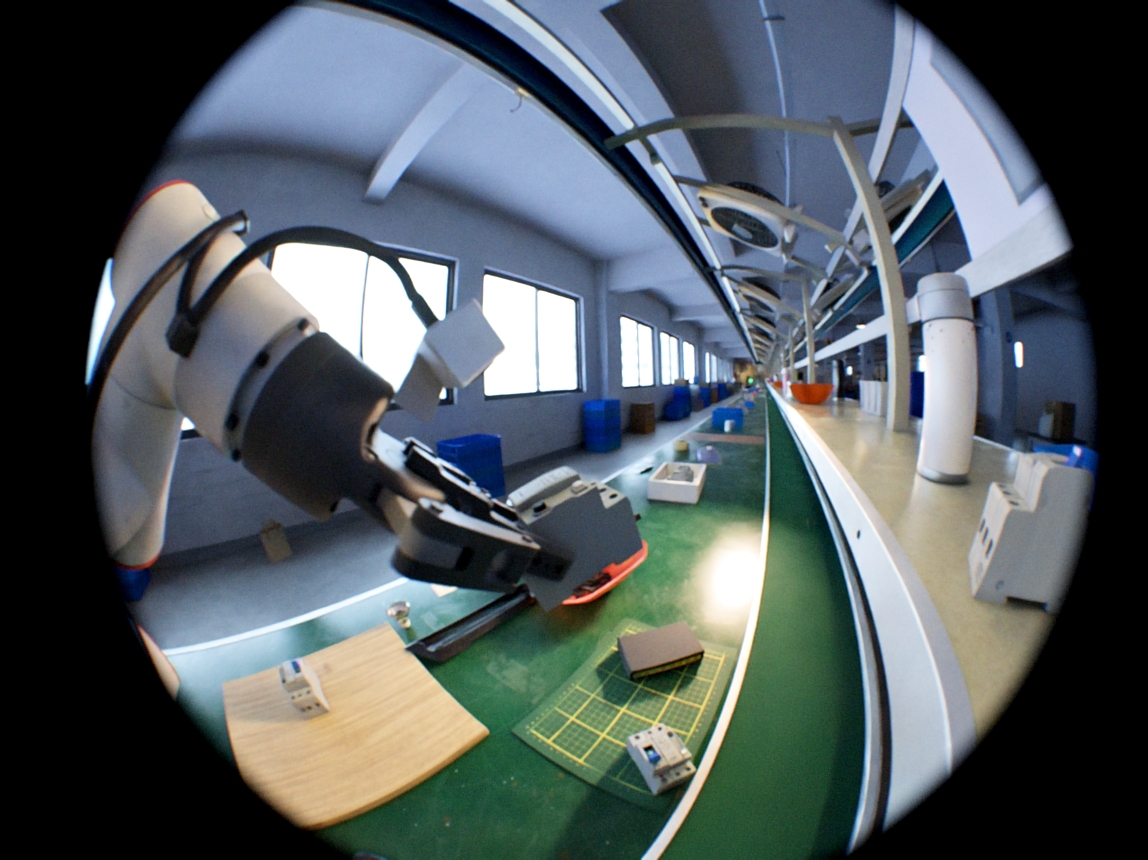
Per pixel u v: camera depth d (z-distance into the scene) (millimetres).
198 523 654
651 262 4795
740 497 979
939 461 144
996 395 1471
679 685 291
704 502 975
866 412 663
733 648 342
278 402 59
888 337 380
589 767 167
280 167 898
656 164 726
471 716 219
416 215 2359
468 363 97
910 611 54
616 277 5219
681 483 987
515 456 3913
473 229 3036
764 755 138
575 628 437
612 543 173
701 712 235
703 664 323
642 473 1360
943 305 125
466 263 3039
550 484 174
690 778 136
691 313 8733
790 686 232
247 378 51
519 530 126
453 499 116
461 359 95
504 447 3745
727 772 132
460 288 3022
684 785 128
